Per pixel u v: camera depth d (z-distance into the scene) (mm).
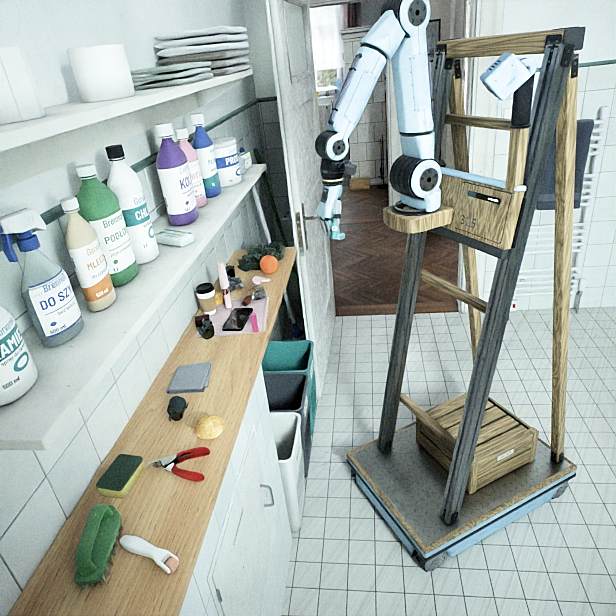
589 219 3021
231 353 1513
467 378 2776
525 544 1858
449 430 1976
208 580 1030
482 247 1405
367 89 1260
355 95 1254
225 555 1140
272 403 2359
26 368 730
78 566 841
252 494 1394
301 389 2301
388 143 4906
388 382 2002
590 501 1990
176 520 982
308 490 2198
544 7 2543
